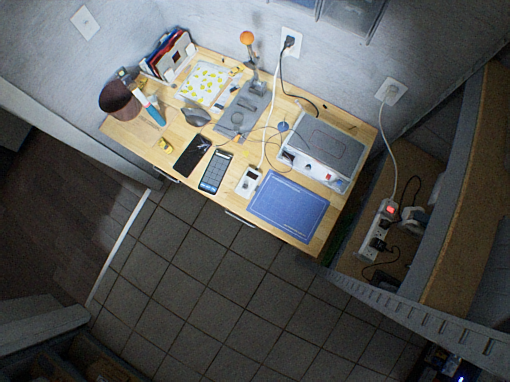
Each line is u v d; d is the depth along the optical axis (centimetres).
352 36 60.1
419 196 82.1
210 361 152.3
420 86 61.9
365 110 86.8
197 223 171.5
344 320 156.9
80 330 145.2
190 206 173.8
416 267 36.8
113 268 165.3
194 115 87.5
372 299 44.5
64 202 175.5
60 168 181.4
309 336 155.3
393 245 79.0
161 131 92.3
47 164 182.4
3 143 158.9
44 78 60.6
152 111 80.6
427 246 36.8
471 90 42.6
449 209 35.5
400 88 66.8
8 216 173.5
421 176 83.6
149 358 152.2
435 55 50.1
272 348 154.1
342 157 82.5
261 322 157.8
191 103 94.7
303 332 156.0
